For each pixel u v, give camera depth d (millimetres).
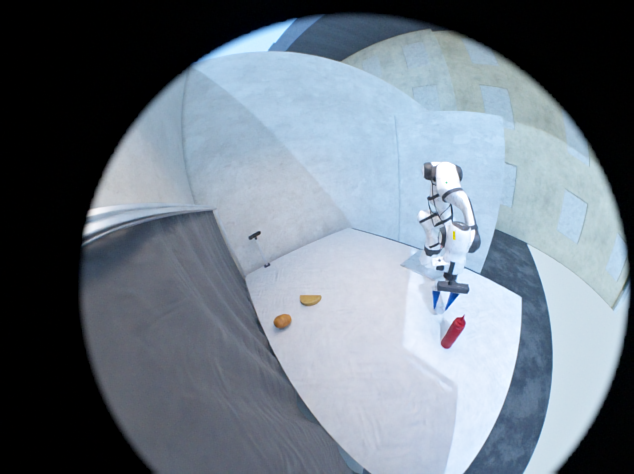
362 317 774
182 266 194
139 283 63
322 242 1568
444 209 738
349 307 835
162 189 196
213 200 807
